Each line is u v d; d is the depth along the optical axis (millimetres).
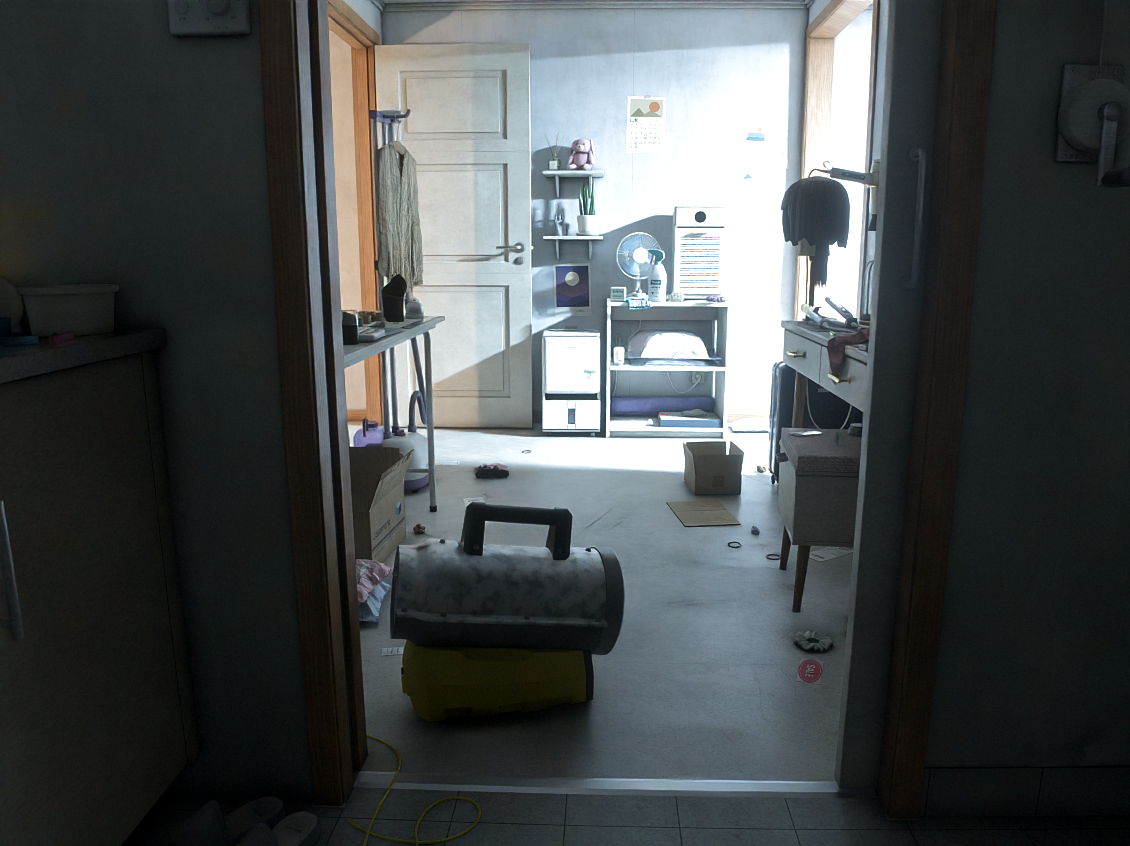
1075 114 1158
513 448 4208
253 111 1242
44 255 1299
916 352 1335
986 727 1404
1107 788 1416
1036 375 1279
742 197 4554
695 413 4467
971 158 1207
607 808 1474
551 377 4374
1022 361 1275
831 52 4327
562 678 1762
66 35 1228
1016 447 1303
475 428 4683
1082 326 1261
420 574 1677
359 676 1572
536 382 4807
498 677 1719
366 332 2264
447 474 3715
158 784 1324
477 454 4082
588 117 4498
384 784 1535
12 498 989
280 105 1229
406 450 3384
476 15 4412
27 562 1016
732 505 3263
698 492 3387
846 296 4641
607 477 3669
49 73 1241
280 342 1302
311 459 1339
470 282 4507
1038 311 1259
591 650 1805
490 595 1694
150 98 1244
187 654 1426
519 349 4571
